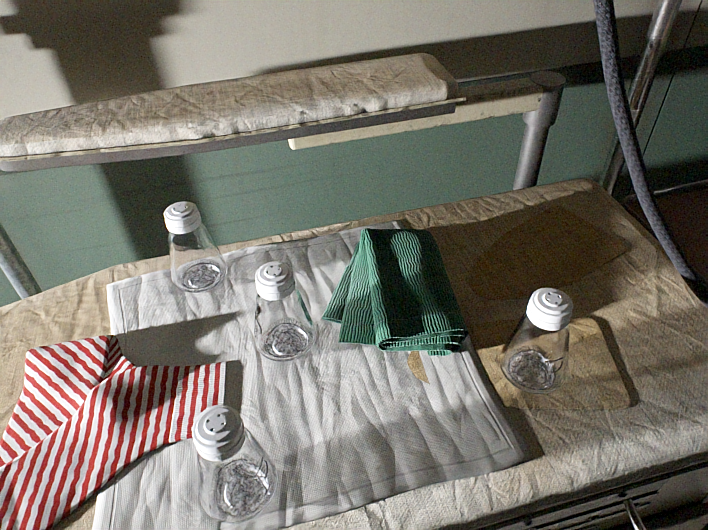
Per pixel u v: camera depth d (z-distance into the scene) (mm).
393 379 524
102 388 511
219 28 645
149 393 514
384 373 529
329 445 475
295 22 663
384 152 820
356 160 816
